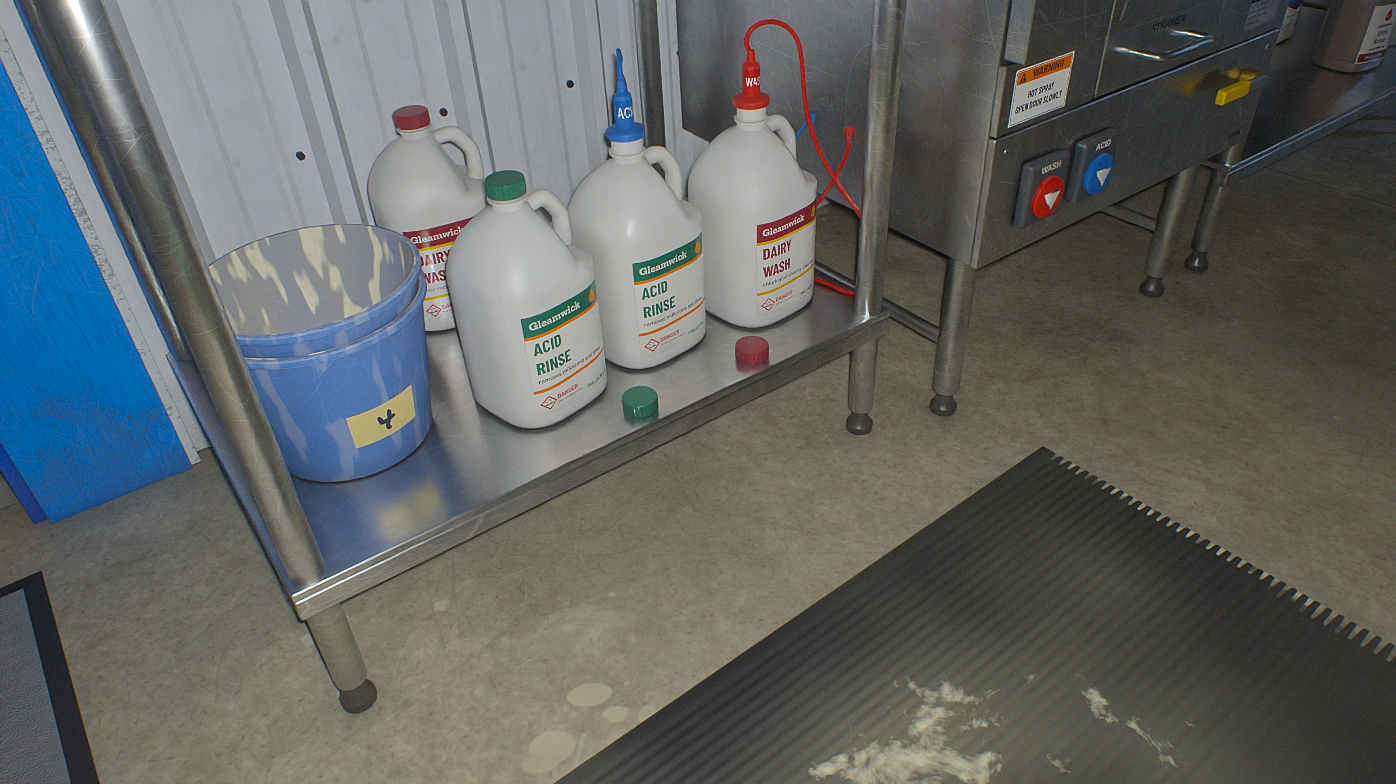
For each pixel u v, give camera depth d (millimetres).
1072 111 1252
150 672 1187
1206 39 1291
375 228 1150
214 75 1298
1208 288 1791
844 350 1350
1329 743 1035
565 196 1718
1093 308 1753
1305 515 1313
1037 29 1094
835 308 1380
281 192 1421
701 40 1593
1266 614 1178
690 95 1680
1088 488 1374
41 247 1239
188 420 1500
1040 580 1237
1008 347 1666
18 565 1347
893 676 1131
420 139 1272
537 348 1115
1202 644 1146
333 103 1401
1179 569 1243
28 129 1172
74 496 1413
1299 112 1882
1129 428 1477
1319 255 1869
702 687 1130
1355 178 2130
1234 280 1809
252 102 1341
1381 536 1276
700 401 1219
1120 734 1057
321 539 1048
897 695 1108
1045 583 1234
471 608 1247
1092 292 1798
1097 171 1309
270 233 1441
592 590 1262
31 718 1136
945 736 1063
